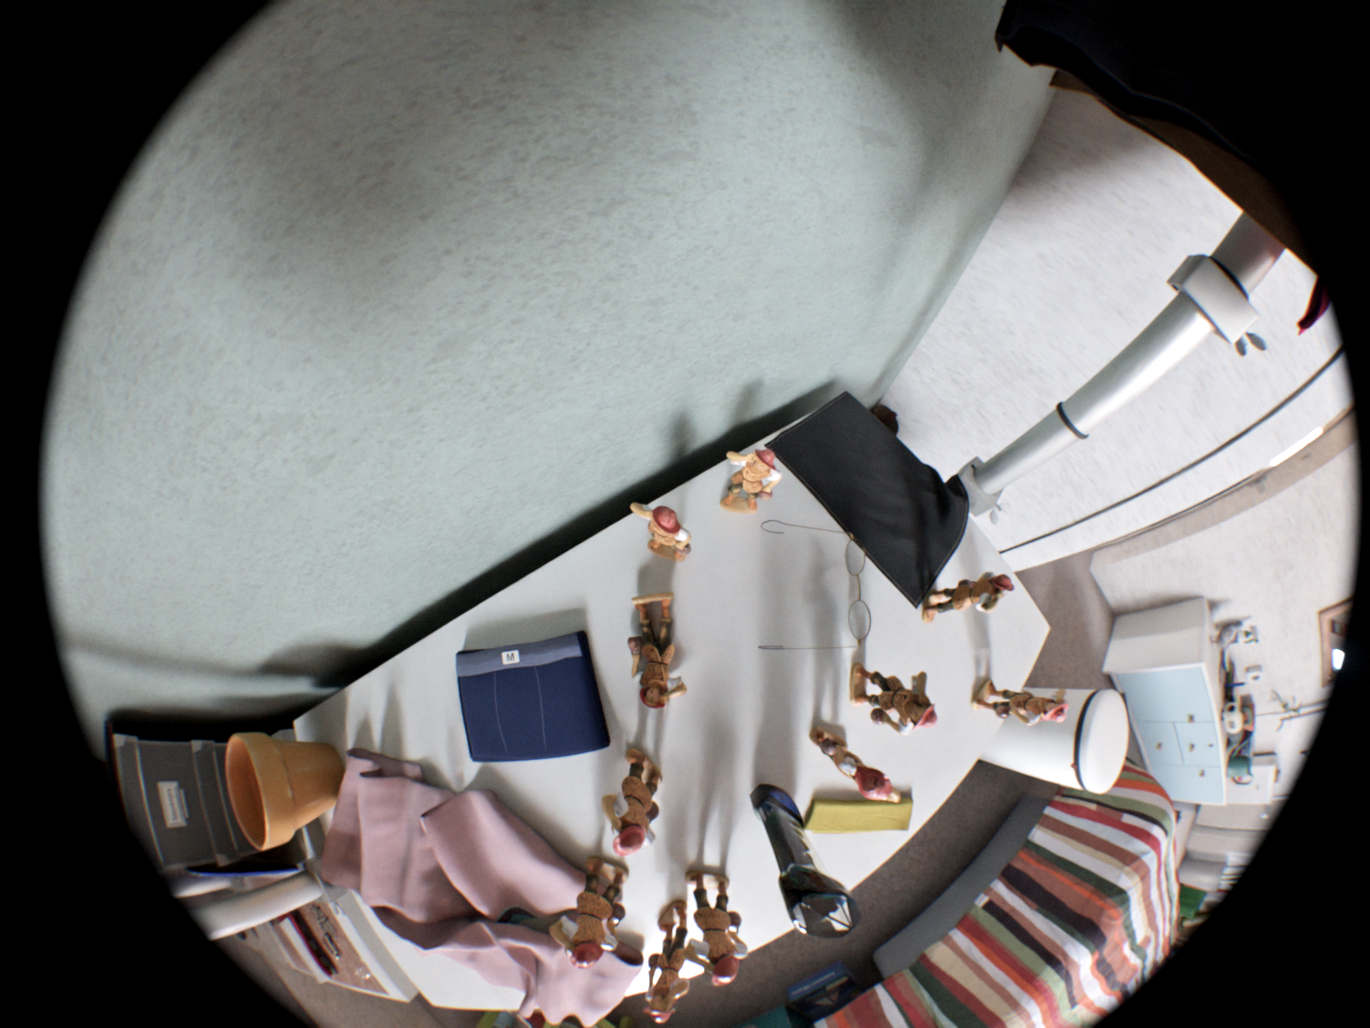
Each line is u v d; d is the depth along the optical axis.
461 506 0.218
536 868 0.135
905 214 0.210
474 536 0.257
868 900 0.356
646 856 0.163
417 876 0.095
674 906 0.132
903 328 0.460
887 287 0.317
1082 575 0.772
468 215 0.081
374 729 0.186
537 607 0.273
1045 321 0.308
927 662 0.242
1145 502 0.231
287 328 0.054
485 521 0.252
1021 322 0.351
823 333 0.334
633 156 0.096
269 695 0.143
